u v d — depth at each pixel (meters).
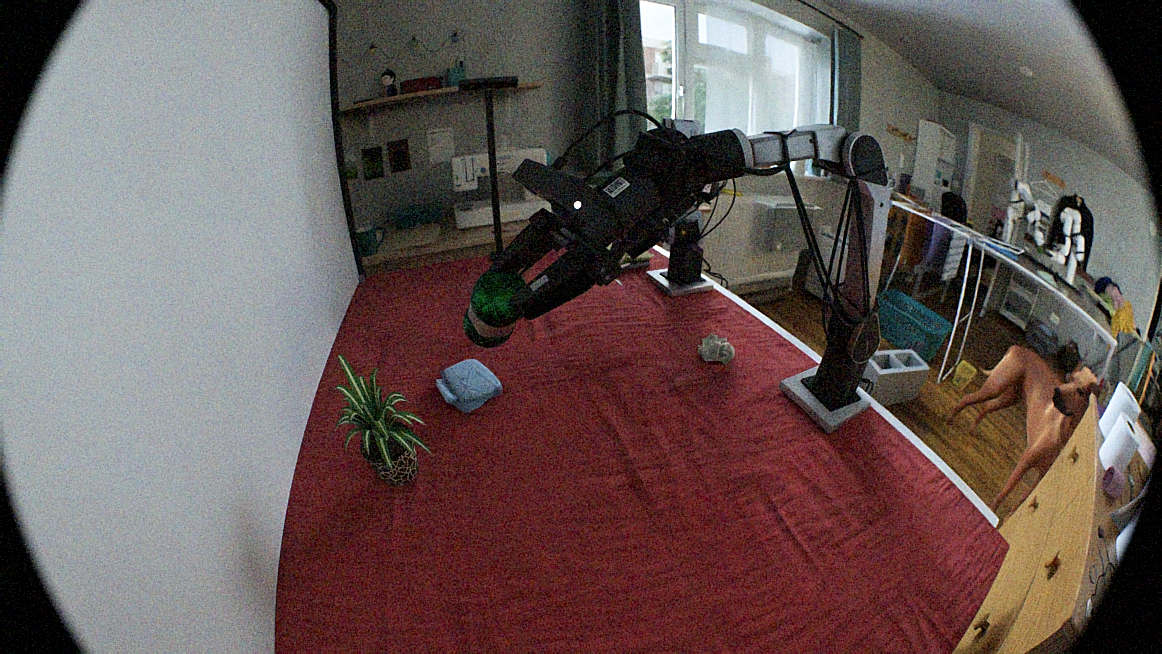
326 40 0.663
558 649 0.273
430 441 0.520
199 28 0.169
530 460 0.495
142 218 0.168
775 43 1.822
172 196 0.215
